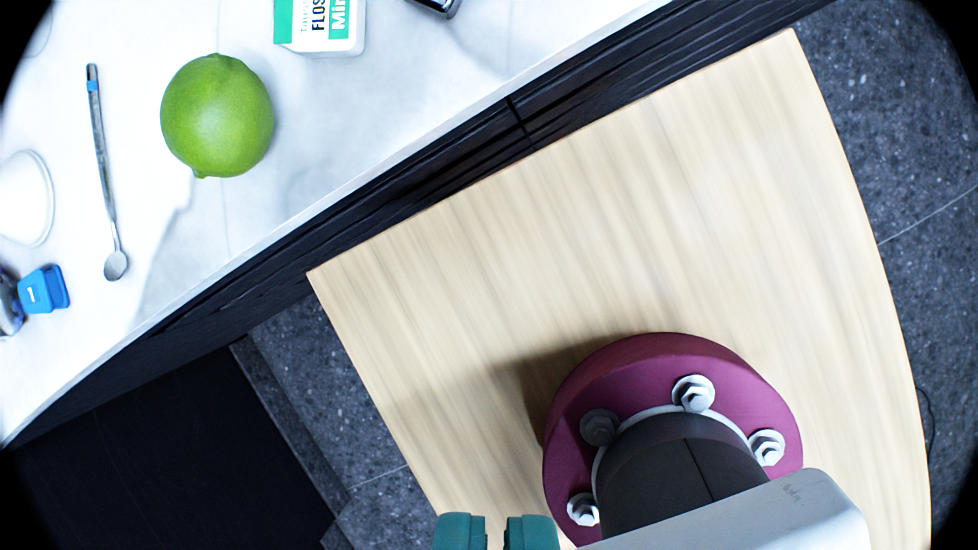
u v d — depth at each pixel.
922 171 1.031
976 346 1.077
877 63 1.003
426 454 0.354
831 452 0.305
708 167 0.285
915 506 0.302
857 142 1.049
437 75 0.258
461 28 0.251
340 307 0.342
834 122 1.050
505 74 0.252
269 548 1.104
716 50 0.757
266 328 1.396
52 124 0.306
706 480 0.199
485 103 0.271
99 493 0.797
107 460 0.847
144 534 0.841
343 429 1.421
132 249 0.312
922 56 0.975
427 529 1.445
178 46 0.278
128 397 0.960
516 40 0.248
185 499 0.969
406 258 0.327
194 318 0.560
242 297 0.623
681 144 0.285
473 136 0.439
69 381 0.354
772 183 0.280
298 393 1.422
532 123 0.540
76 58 0.292
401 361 0.342
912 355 1.116
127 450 0.899
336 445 1.436
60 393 0.378
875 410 0.295
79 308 0.331
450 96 0.259
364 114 0.268
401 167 0.404
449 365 0.337
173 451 1.001
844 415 0.299
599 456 0.280
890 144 1.034
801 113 0.270
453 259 0.322
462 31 0.251
